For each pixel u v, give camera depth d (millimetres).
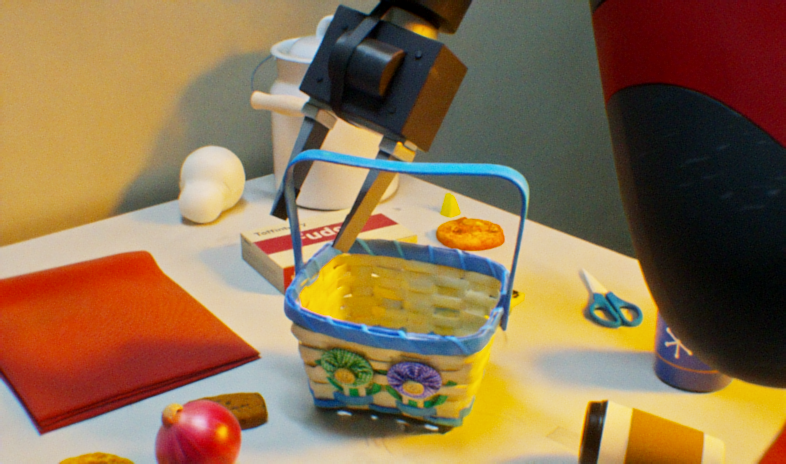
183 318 1046
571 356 984
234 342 997
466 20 1711
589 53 1970
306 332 829
